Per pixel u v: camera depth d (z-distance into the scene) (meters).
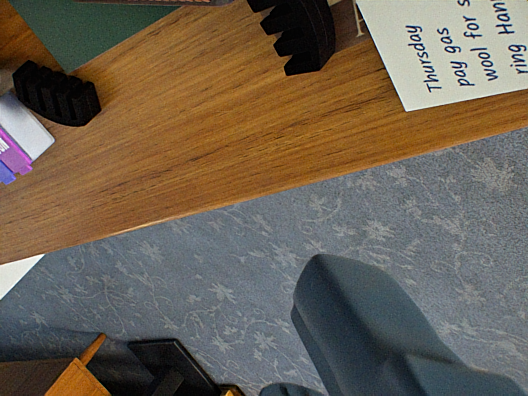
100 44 0.408
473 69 0.304
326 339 0.107
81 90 0.431
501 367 1.608
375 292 0.114
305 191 1.546
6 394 2.445
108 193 0.504
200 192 0.452
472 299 1.513
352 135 0.361
